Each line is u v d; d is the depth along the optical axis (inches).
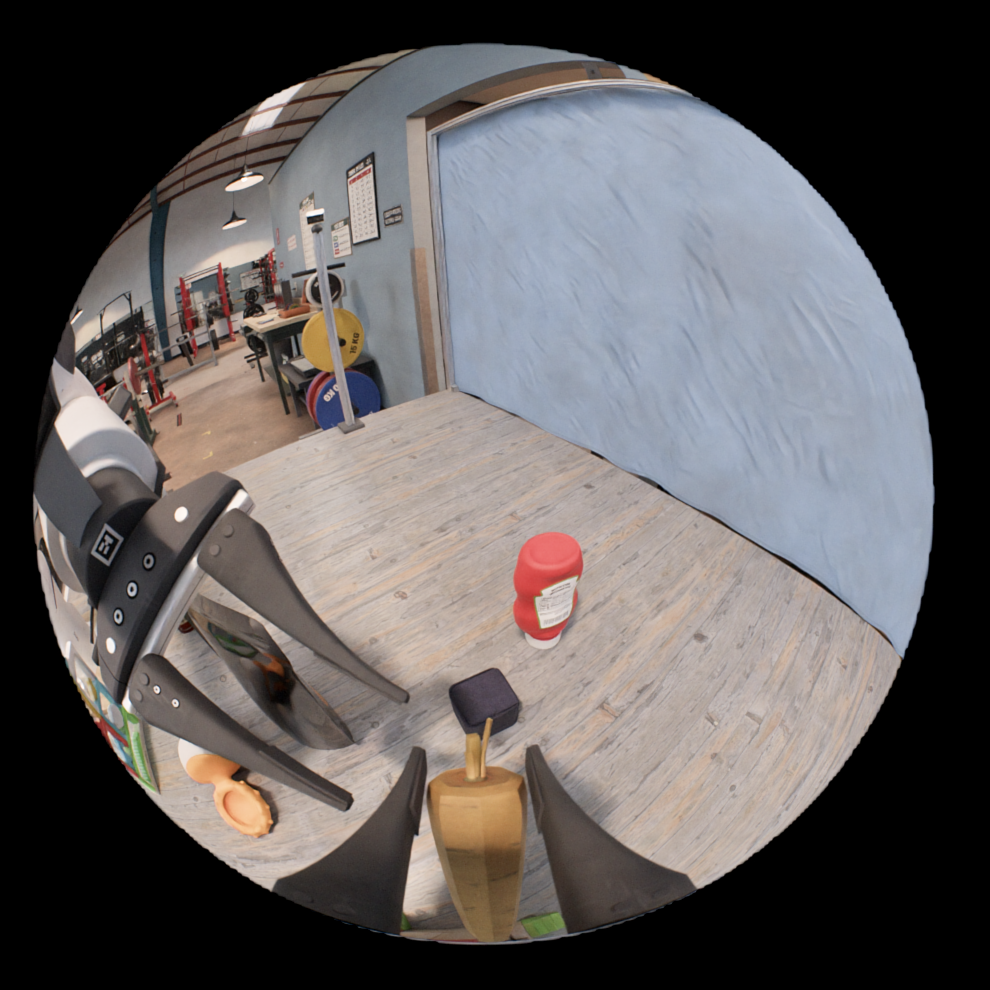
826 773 7.67
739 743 11.97
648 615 18.66
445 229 34.82
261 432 123.77
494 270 32.55
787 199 10.37
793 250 12.37
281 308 155.94
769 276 14.72
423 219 70.06
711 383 20.93
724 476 22.86
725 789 10.32
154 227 227.83
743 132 8.45
